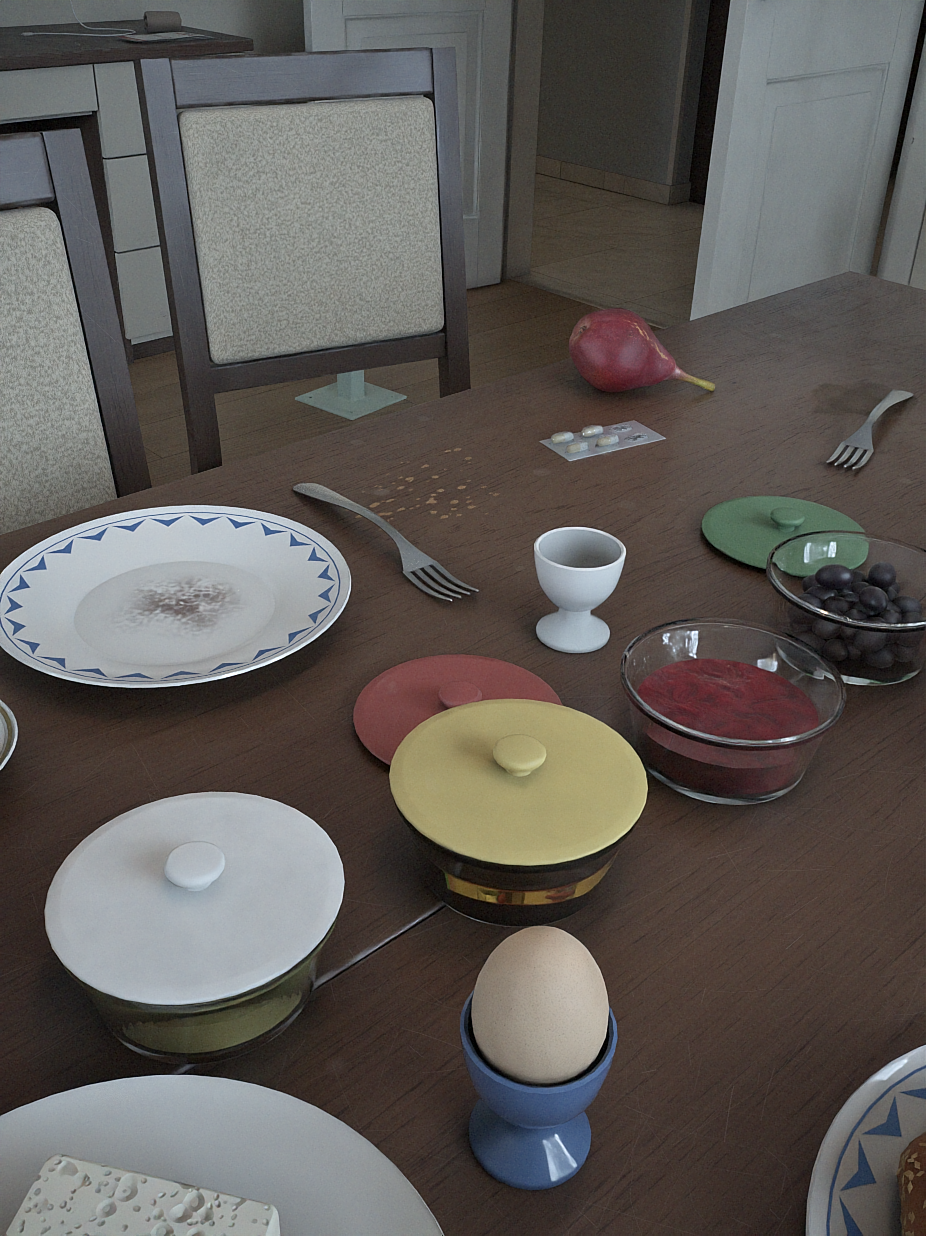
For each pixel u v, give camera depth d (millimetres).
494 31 3462
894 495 849
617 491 844
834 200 2693
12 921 489
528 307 3691
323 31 3159
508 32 3491
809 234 2678
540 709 537
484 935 489
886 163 2776
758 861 529
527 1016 356
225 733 598
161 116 1356
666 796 565
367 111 1456
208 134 1378
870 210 2811
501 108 3590
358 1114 417
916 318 1197
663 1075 433
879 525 809
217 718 609
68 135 969
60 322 998
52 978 465
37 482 1022
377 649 666
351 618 693
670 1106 423
